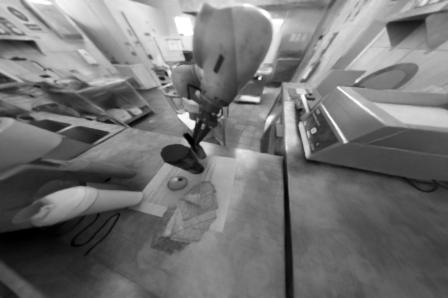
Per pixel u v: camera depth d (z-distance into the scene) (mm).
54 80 1309
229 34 150
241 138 1807
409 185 395
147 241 295
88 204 223
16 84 1011
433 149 254
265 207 350
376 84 552
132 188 405
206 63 191
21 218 174
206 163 482
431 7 472
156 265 262
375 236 294
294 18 2833
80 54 1532
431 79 537
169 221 294
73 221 331
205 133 309
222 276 248
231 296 228
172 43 2357
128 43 2938
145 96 3368
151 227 317
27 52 1220
